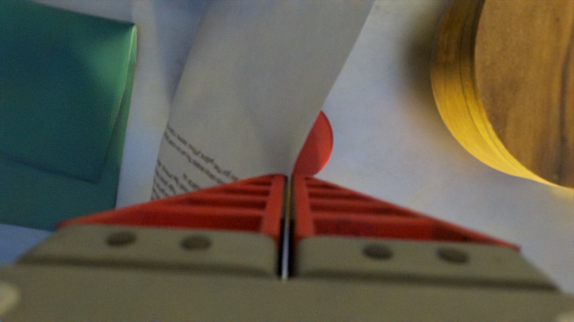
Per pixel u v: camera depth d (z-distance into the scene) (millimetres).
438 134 269
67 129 245
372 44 258
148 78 248
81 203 252
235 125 176
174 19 246
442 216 276
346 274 61
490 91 196
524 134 200
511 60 196
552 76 199
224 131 180
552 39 197
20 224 250
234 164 170
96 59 237
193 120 199
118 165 252
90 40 235
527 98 199
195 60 216
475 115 205
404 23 259
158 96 250
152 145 253
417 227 86
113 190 253
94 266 61
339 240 71
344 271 60
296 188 116
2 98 240
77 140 247
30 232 252
